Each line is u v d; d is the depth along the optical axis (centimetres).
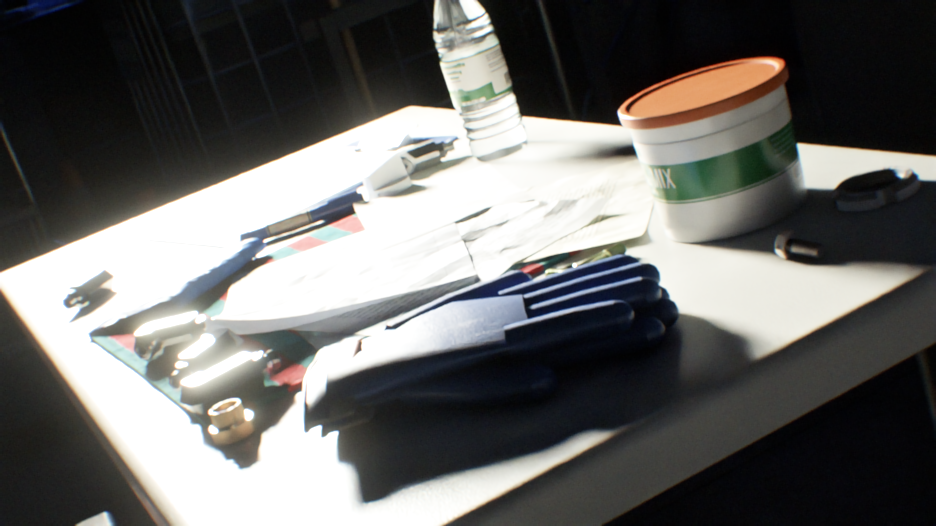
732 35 391.7
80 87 736.6
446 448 82.7
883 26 244.3
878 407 233.7
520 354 86.0
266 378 102.3
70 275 163.8
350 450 87.1
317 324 112.2
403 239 127.8
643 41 412.3
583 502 76.1
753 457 231.5
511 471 77.0
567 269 100.9
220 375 100.0
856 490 211.4
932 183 98.8
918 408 229.0
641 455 77.2
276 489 85.1
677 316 88.6
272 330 112.0
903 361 246.7
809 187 106.8
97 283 146.9
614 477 76.7
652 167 102.6
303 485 84.4
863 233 93.9
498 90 147.1
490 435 82.5
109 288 148.8
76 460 338.1
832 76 262.4
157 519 92.8
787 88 371.4
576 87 449.8
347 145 183.1
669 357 84.8
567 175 133.5
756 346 82.2
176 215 177.5
